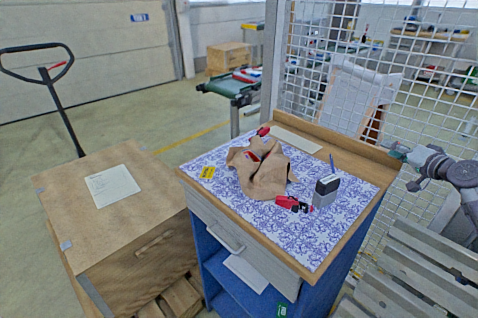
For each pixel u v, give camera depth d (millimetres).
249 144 818
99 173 1388
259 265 644
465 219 812
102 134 3008
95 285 988
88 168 1427
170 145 2814
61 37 3213
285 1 943
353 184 721
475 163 519
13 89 3091
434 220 884
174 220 1165
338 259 686
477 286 575
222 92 1638
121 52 3794
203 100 3912
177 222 1187
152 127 3165
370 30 5129
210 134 3029
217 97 4020
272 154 714
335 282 904
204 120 3339
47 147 2761
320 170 774
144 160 1496
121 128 3137
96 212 1153
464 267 638
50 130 3079
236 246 699
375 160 816
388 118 3430
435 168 587
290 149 872
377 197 682
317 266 510
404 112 3597
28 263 1618
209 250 1101
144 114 3477
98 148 2753
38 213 1970
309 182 727
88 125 3196
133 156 1529
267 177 690
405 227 721
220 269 1077
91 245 1008
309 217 617
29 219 1919
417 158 617
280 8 969
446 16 4241
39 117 3373
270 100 1212
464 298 564
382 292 580
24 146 2774
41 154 2647
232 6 5055
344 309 526
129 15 3663
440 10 4326
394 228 739
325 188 594
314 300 686
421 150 622
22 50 1434
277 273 592
